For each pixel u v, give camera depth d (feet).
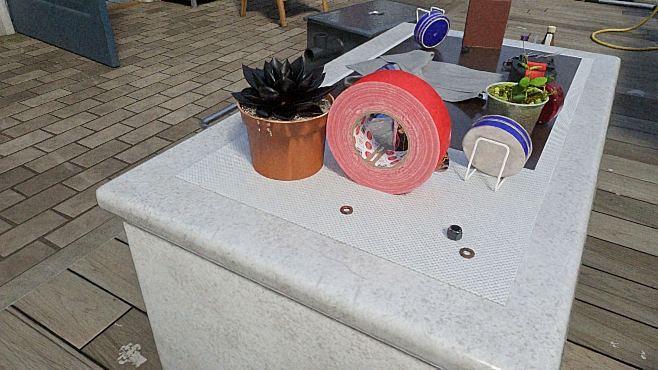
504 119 1.859
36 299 3.760
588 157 2.190
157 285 2.064
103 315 3.641
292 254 1.583
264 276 1.555
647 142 6.300
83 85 7.511
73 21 8.275
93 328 3.536
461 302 1.421
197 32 10.153
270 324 1.746
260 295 1.690
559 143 2.282
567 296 1.463
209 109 6.865
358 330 1.499
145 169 2.011
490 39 3.490
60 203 4.861
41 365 3.263
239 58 8.798
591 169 2.103
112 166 5.484
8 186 5.094
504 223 1.740
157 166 2.034
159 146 5.909
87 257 4.180
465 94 2.740
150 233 1.883
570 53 3.516
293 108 1.806
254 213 1.769
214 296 1.858
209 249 1.652
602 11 12.700
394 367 1.493
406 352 1.390
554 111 2.351
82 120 6.463
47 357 3.317
